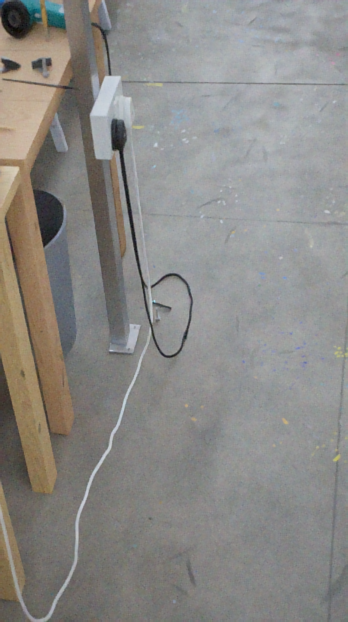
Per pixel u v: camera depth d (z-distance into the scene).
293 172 3.002
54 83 2.053
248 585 2.031
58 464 2.331
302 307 2.583
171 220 2.924
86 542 2.164
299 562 2.051
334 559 2.044
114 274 2.436
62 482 2.291
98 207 2.324
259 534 2.113
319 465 2.218
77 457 2.337
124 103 2.199
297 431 2.295
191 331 2.581
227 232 2.846
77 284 2.781
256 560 2.069
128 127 2.222
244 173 3.035
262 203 2.917
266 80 3.395
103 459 2.316
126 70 3.583
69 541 2.172
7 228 2.562
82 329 2.647
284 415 2.335
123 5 3.950
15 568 2.046
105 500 2.237
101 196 2.302
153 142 3.228
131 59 3.634
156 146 3.209
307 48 3.505
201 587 2.043
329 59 3.431
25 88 2.057
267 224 2.845
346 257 2.695
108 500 2.235
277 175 3.003
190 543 2.123
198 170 3.082
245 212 2.899
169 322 2.617
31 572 2.130
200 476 2.245
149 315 2.437
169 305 2.664
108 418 2.410
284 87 3.346
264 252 2.760
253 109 3.279
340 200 2.873
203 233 2.859
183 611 2.011
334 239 2.755
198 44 3.639
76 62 2.104
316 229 2.797
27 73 2.100
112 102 2.152
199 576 2.062
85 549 2.151
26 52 2.167
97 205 2.321
